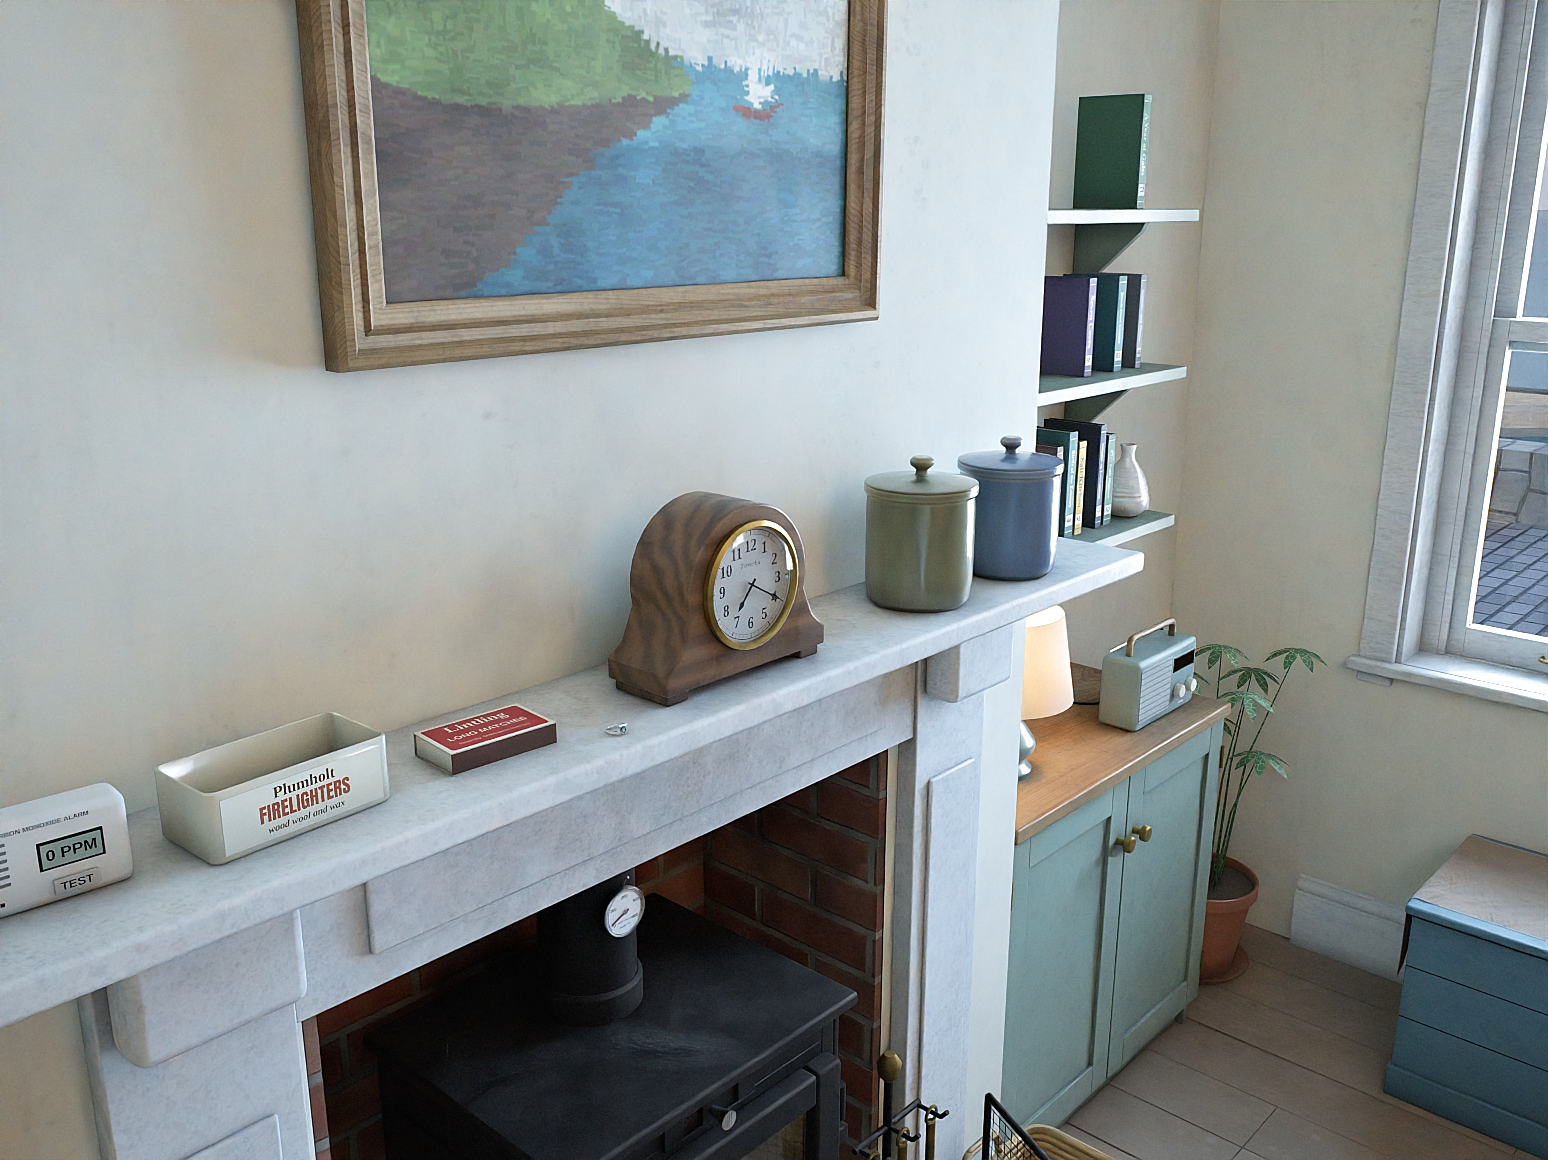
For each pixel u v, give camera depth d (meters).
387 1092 1.678
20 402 0.997
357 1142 1.800
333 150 1.103
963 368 1.882
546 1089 1.560
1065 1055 2.587
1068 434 2.565
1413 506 2.980
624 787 1.485
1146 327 3.083
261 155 1.097
